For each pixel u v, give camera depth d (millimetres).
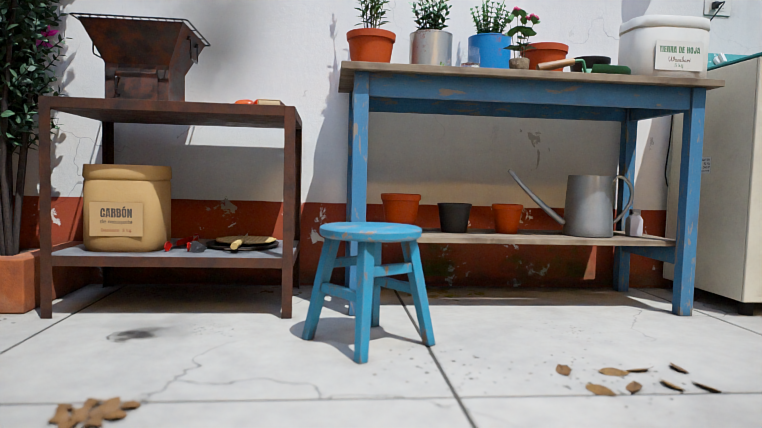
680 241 1794
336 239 1309
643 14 2199
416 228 1373
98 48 1653
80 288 1962
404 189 2143
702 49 1754
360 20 2084
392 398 1069
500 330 1565
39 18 1848
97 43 1646
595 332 1572
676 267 1811
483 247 2191
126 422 932
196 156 2053
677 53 1746
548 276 2226
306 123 2087
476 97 1684
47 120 1522
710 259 1947
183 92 1867
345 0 2073
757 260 1784
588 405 1056
